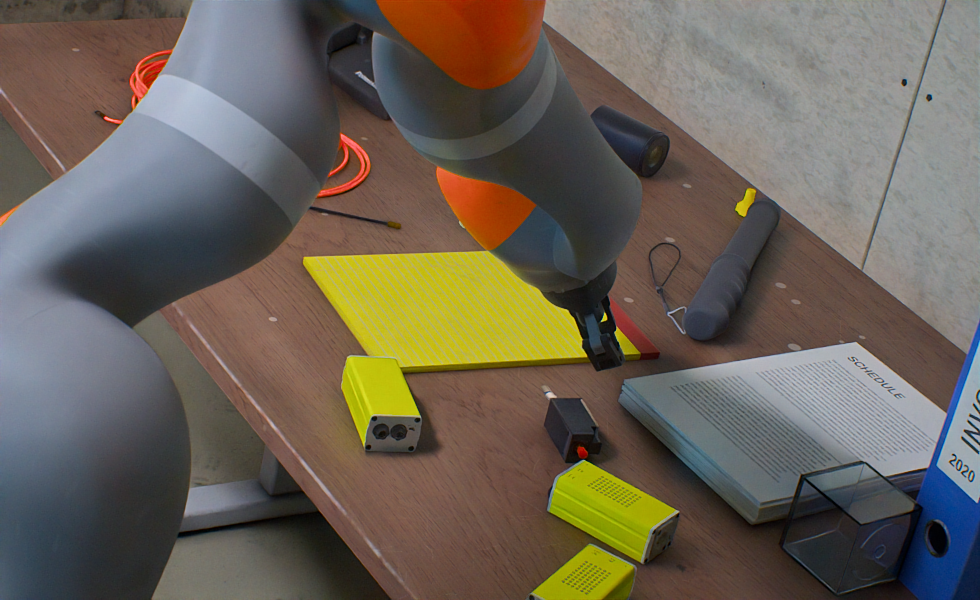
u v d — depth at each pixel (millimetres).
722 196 2643
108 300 1547
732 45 2785
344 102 2664
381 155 2557
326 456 1994
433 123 1728
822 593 1958
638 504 1957
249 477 3270
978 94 2438
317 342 2165
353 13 1592
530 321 2268
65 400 1437
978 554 1928
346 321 2204
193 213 1504
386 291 2263
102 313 1509
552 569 1911
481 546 1920
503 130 1750
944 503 1943
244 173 1508
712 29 2815
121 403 1454
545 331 2256
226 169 1503
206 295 2201
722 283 2354
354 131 2599
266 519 3186
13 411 1435
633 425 2146
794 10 2682
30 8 4185
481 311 2266
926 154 2514
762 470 2072
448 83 1651
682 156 2722
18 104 2489
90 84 2571
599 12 3011
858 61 2596
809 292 2468
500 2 1559
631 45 2958
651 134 2623
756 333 2359
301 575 3087
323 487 1952
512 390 2158
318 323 2197
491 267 2353
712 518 2030
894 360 2368
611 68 3000
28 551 1458
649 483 2061
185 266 1536
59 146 2419
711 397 2172
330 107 1554
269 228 1532
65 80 2567
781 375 2238
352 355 2081
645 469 2081
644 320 2335
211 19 1548
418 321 2223
